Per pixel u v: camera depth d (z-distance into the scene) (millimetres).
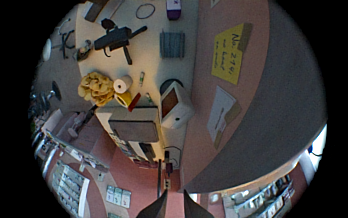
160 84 291
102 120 313
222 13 62
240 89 76
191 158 312
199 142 224
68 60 492
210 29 112
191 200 74
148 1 104
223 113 112
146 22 155
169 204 569
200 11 125
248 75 61
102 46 111
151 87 295
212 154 141
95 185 520
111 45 129
